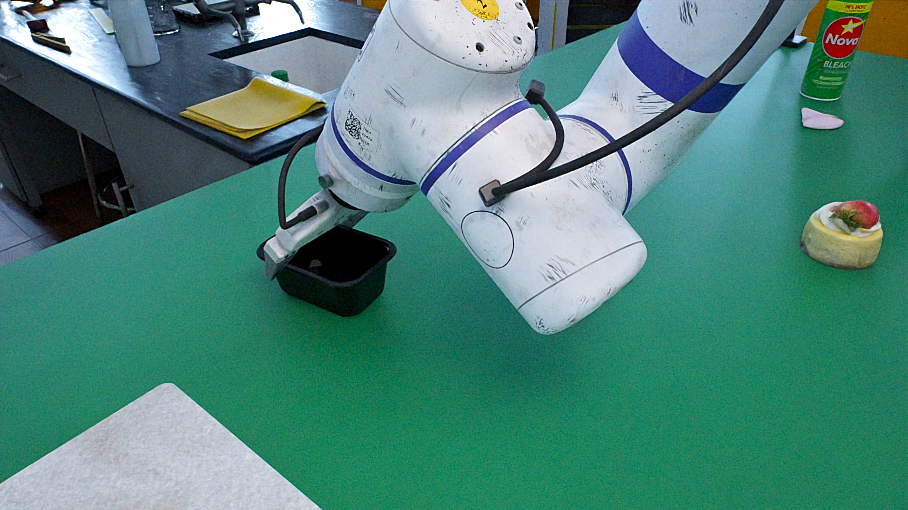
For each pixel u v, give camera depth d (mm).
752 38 323
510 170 408
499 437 520
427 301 670
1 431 535
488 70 389
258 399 560
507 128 413
